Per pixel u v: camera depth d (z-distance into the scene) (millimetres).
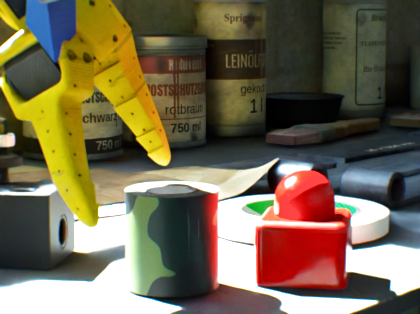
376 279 552
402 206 760
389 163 980
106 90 544
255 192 822
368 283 544
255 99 1184
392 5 1618
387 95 1630
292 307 500
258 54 1181
